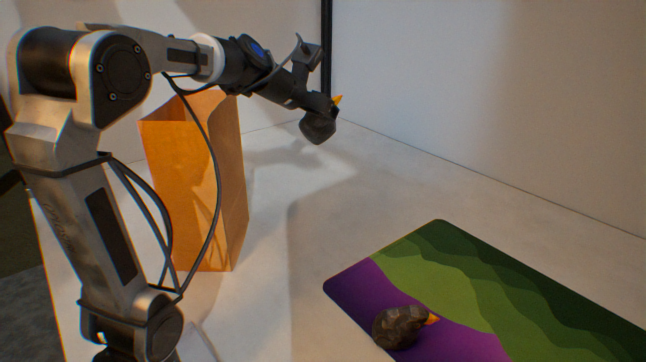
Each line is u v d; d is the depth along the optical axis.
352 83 1.342
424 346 0.554
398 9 1.092
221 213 0.625
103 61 0.276
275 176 1.024
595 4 0.733
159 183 0.598
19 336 1.523
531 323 0.593
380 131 1.307
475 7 0.916
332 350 0.548
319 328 0.583
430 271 0.696
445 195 0.943
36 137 0.271
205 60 0.424
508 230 0.814
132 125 1.053
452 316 0.604
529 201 0.921
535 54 0.845
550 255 0.742
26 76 0.296
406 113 1.191
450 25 0.982
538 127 0.889
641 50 0.701
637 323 0.597
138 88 0.311
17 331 1.544
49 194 0.299
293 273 0.690
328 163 1.098
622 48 0.722
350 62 1.316
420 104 1.137
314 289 0.655
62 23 0.865
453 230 0.810
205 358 0.518
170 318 0.407
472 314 0.608
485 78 0.953
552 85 0.837
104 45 0.276
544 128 0.879
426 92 1.106
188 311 0.610
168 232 0.403
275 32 1.228
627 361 0.535
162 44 0.352
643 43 0.696
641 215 0.783
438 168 1.076
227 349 0.548
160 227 0.812
